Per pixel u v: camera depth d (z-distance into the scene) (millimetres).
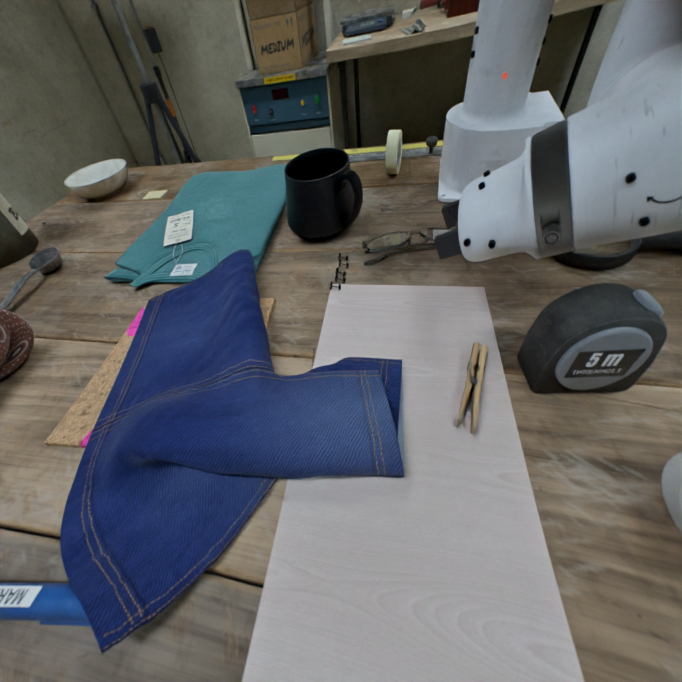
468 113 403
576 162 193
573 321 204
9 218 504
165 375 300
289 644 171
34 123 2040
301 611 179
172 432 222
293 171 430
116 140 2575
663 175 173
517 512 194
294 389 243
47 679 182
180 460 216
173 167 714
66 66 2219
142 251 457
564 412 229
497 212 230
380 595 178
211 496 224
